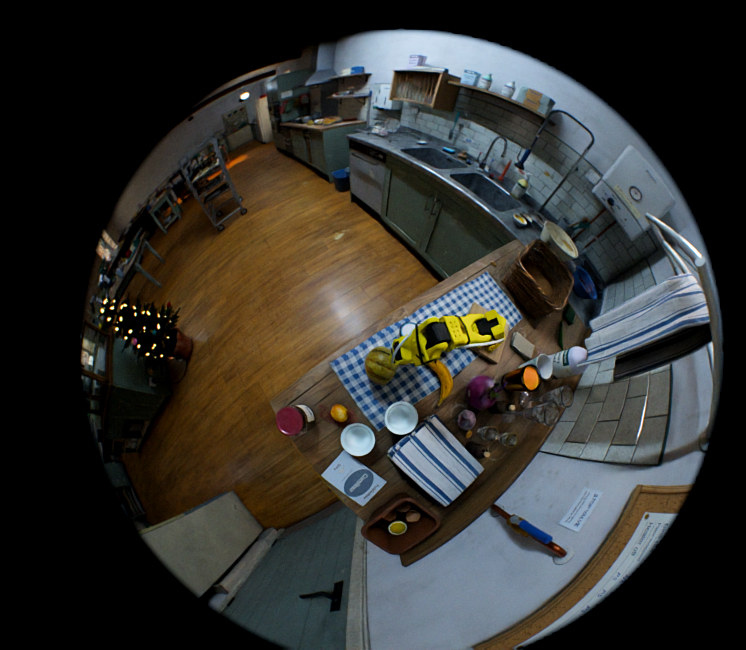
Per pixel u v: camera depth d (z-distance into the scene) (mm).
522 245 795
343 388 521
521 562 172
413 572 292
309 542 666
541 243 651
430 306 615
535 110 278
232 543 518
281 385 1311
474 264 697
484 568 211
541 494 313
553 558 129
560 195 743
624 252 572
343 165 1796
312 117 1299
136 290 1077
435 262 1555
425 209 1164
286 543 715
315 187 1921
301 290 1520
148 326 587
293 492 1107
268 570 400
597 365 494
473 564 239
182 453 919
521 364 616
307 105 1219
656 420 138
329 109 1245
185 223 1558
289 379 1332
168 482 705
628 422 224
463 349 594
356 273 1626
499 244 953
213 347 1270
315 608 167
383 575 312
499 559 215
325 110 1288
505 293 684
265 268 1528
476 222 972
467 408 552
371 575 324
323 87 784
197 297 1341
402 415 514
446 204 1038
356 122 1211
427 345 334
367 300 1574
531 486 363
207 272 1425
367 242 1733
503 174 925
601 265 798
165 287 1265
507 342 628
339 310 1520
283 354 1370
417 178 1028
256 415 1217
